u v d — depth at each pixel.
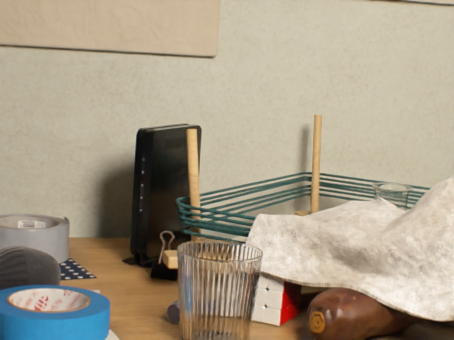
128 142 1.447
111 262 1.292
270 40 1.479
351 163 1.544
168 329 1.035
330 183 1.458
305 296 1.142
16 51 1.385
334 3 1.496
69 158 1.428
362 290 1.011
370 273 1.034
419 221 0.995
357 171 1.549
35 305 1.032
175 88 1.453
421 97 1.558
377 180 1.426
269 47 1.480
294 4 1.480
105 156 1.441
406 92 1.550
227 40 1.462
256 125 1.494
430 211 0.992
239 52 1.469
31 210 1.426
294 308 1.100
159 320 1.063
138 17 1.407
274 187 1.376
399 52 1.536
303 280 1.040
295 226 1.070
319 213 1.133
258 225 1.087
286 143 1.511
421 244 0.992
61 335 0.944
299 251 1.065
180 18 1.423
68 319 0.945
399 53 1.536
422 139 1.570
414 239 0.992
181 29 1.426
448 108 1.573
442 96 1.567
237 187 1.288
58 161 1.425
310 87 1.507
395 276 1.022
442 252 0.990
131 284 1.195
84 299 1.018
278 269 1.057
